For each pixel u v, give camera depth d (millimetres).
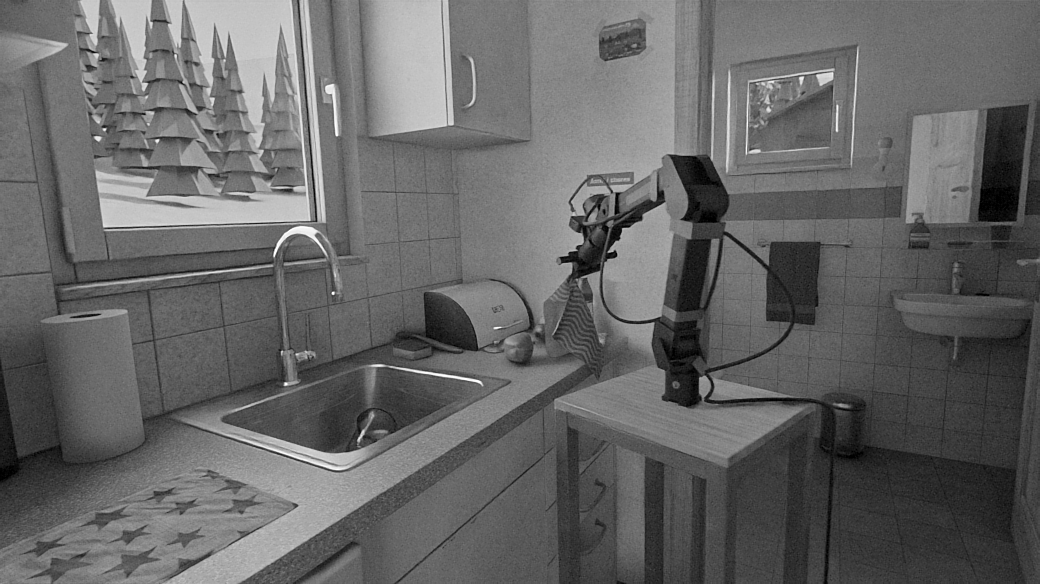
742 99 2924
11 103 848
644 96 1491
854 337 2781
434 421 969
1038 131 2322
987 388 2532
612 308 1627
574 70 1584
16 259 861
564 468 1016
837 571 1861
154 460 852
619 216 995
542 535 1248
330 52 1436
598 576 1580
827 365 2862
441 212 1784
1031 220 2373
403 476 774
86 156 962
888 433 2763
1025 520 1822
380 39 1418
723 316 3101
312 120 1396
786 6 2732
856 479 2479
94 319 838
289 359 1201
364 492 732
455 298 1519
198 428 977
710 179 897
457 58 1339
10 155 850
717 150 2994
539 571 1243
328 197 1425
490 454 1037
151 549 616
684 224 895
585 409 957
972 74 2406
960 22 2402
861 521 2150
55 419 914
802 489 965
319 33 1377
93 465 841
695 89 1409
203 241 1148
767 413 911
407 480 773
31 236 876
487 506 1036
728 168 3030
